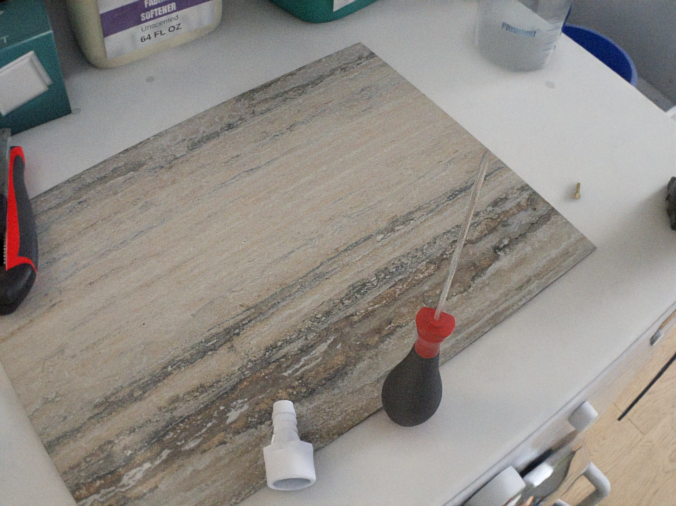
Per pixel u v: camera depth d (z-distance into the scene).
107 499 0.410
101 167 0.568
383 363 0.479
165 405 0.451
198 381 0.463
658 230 0.566
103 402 0.449
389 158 0.589
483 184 0.578
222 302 0.500
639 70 1.357
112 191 0.553
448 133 0.610
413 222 0.551
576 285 0.528
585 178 0.594
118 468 0.423
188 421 0.446
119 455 0.428
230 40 0.675
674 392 1.558
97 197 0.549
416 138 0.604
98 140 0.589
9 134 0.559
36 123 0.593
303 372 0.472
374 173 0.578
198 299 0.500
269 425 0.449
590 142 0.621
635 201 0.583
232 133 0.596
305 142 0.594
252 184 0.564
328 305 0.504
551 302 0.518
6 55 0.524
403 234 0.544
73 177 0.560
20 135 0.590
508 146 0.610
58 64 0.560
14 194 0.518
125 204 0.546
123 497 0.412
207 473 0.426
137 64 0.650
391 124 0.612
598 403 0.745
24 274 0.475
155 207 0.546
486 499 0.479
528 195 0.574
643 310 0.518
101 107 0.613
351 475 0.435
